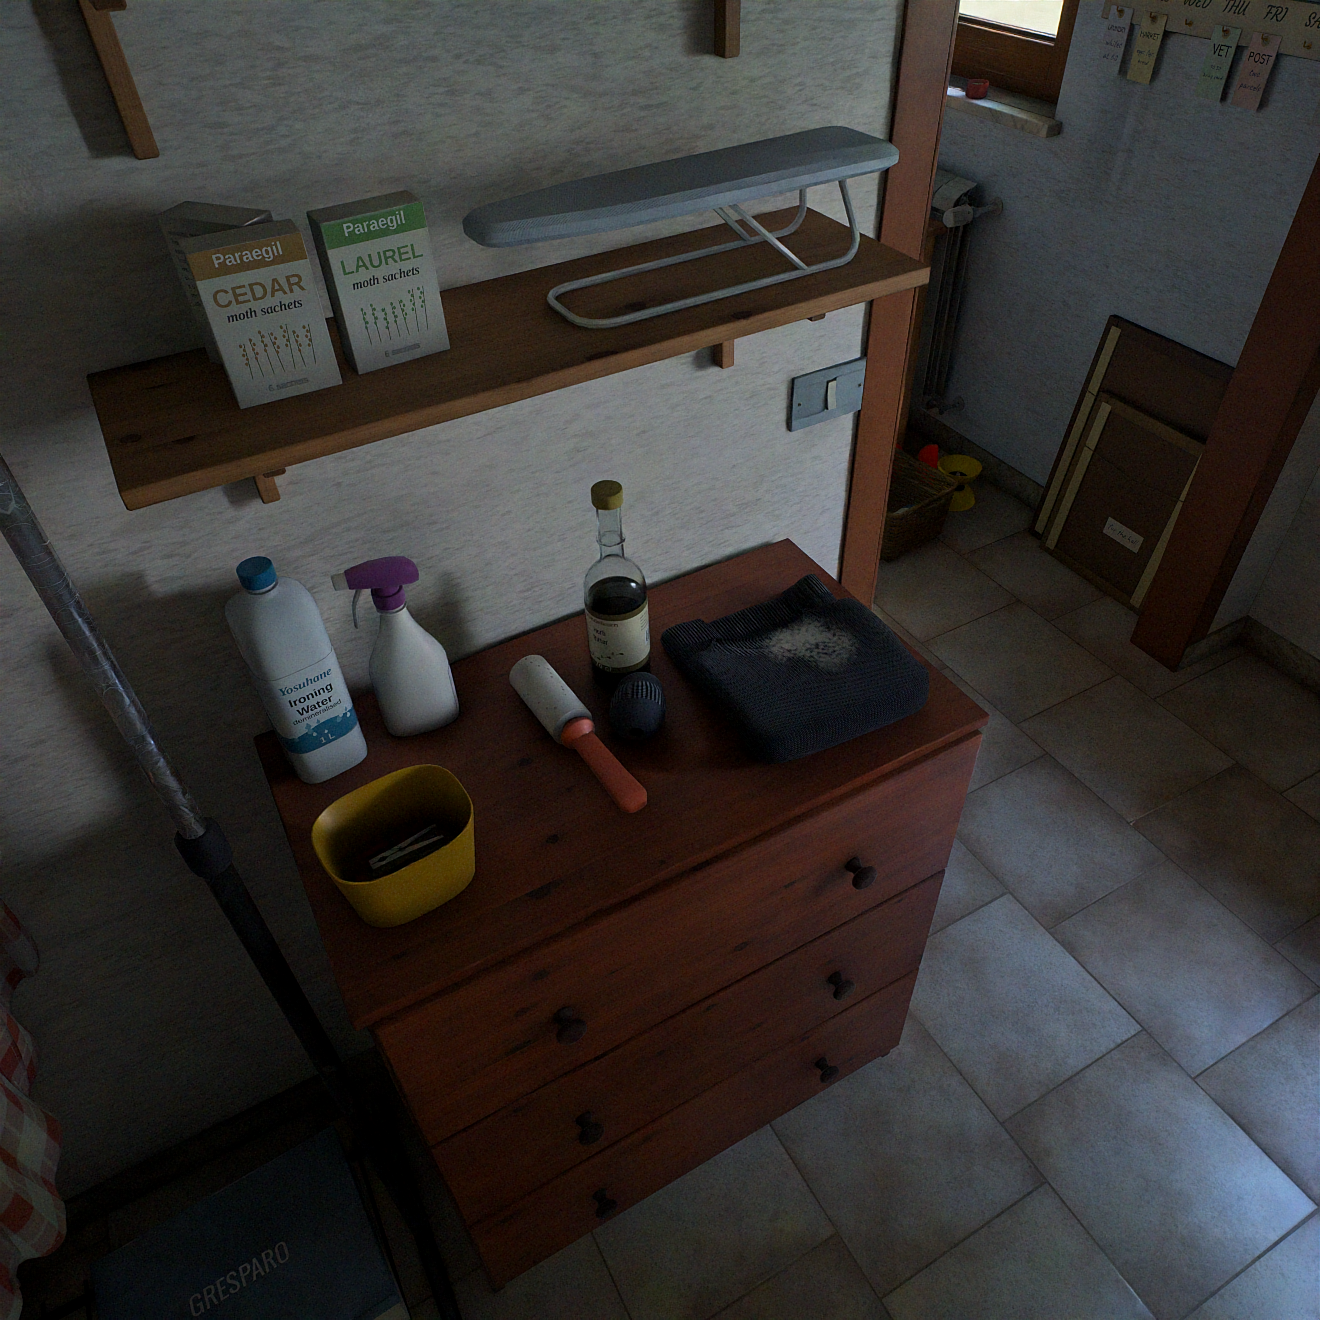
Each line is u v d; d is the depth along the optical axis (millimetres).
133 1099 1473
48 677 1022
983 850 2041
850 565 1546
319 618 999
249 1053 1542
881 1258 1505
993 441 2976
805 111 1062
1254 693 2341
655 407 1194
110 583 996
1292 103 1941
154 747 775
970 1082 1694
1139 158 2255
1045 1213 1543
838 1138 1634
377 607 1051
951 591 2655
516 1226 1330
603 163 988
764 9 977
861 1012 1492
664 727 1156
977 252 2771
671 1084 1305
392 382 842
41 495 916
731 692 1111
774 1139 1637
